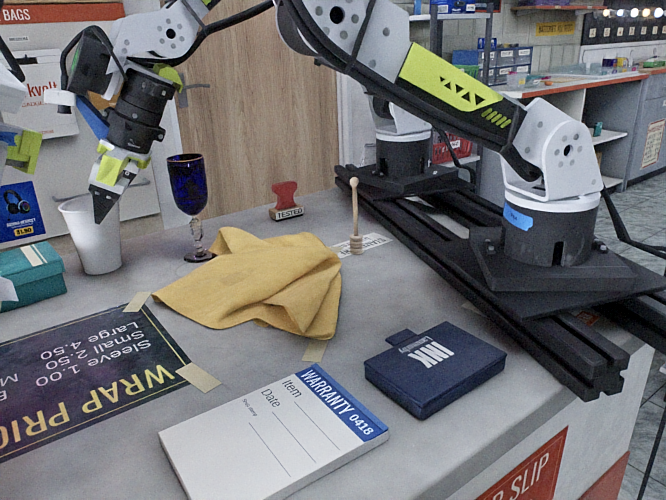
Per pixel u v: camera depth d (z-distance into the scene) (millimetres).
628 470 1460
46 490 356
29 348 526
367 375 453
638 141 3717
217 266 637
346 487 350
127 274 687
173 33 611
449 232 670
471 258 578
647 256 2790
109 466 375
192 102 2308
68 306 609
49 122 1852
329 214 879
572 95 3205
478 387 441
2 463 380
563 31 3657
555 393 431
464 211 787
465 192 829
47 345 530
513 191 531
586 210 493
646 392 1766
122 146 632
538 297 489
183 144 2343
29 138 369
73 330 556
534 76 2844
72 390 459
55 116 1858
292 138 2682
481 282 523
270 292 586
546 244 507
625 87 3604
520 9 3221
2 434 409
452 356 454
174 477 363
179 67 2225
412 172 853
